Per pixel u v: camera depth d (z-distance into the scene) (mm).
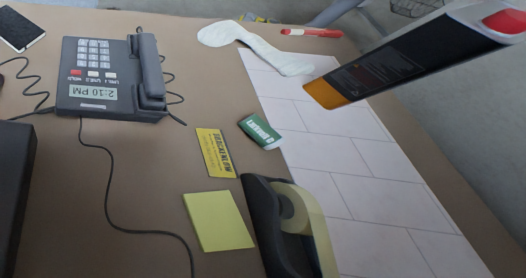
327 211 325
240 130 395
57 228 315
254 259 296
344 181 347
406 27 458
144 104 351
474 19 273
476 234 312
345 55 492
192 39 518
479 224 318
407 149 378
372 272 287
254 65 473
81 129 396
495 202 344
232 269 290
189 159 368
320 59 483
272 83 448
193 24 546
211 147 376
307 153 371
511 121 339
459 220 321
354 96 374
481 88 367
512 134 337
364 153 371
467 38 269
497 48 257
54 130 395
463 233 312
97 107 375
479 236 311
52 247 303
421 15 1677
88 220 320
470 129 372
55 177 352
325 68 469
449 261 293
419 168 361
